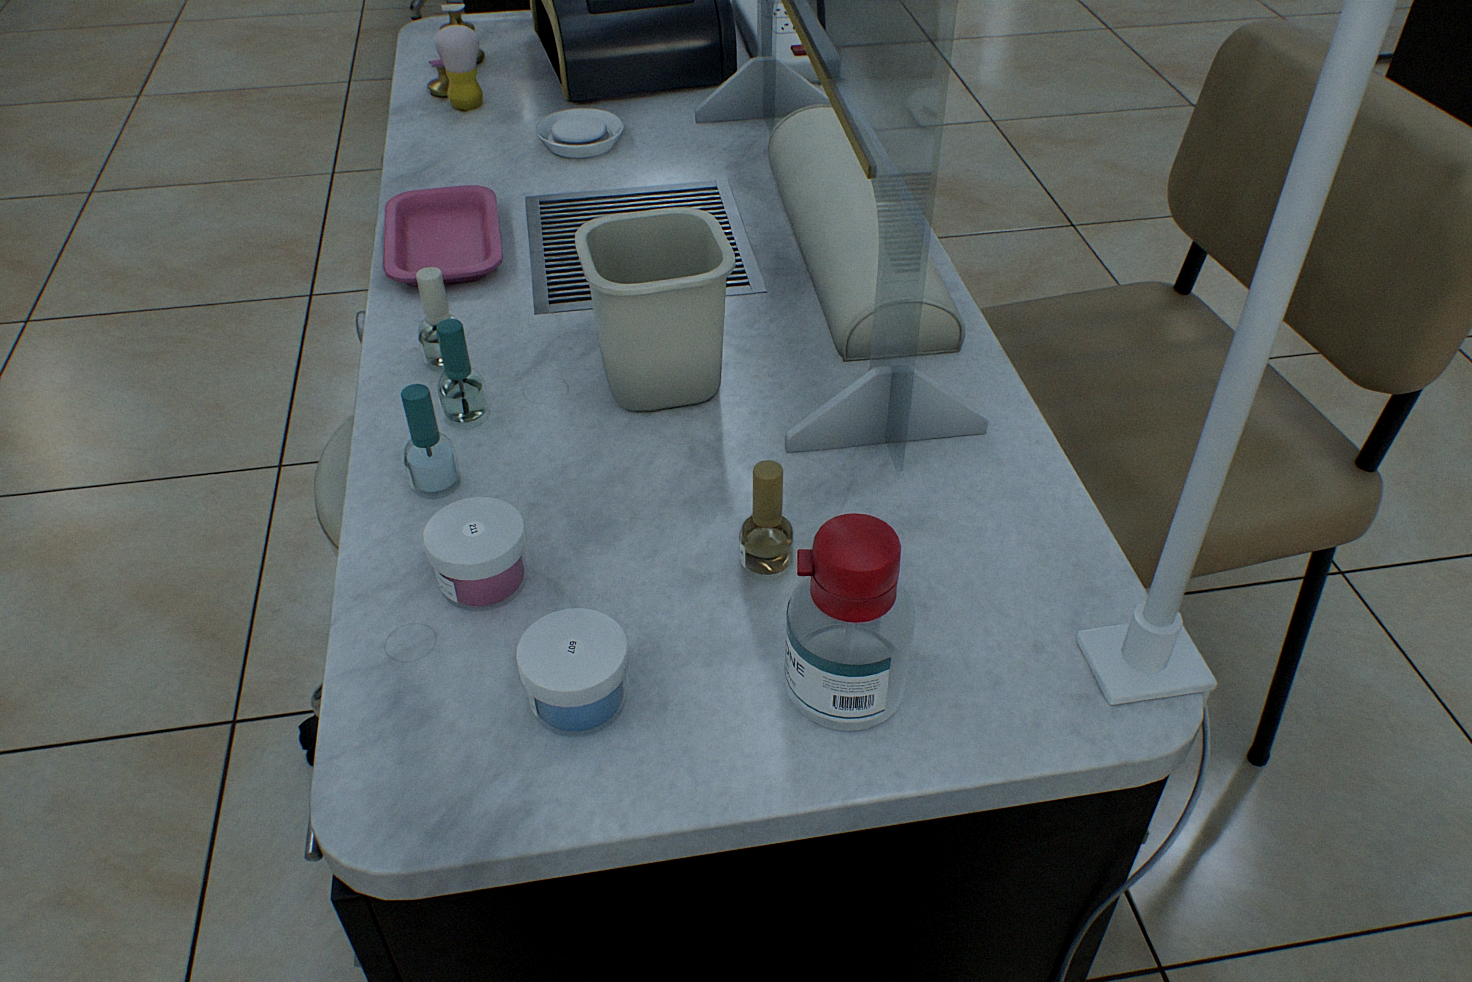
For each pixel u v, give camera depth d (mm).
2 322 2287
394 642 674
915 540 736
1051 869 696
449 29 1164
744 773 608
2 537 1839
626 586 707
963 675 656
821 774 607
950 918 715
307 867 1413
